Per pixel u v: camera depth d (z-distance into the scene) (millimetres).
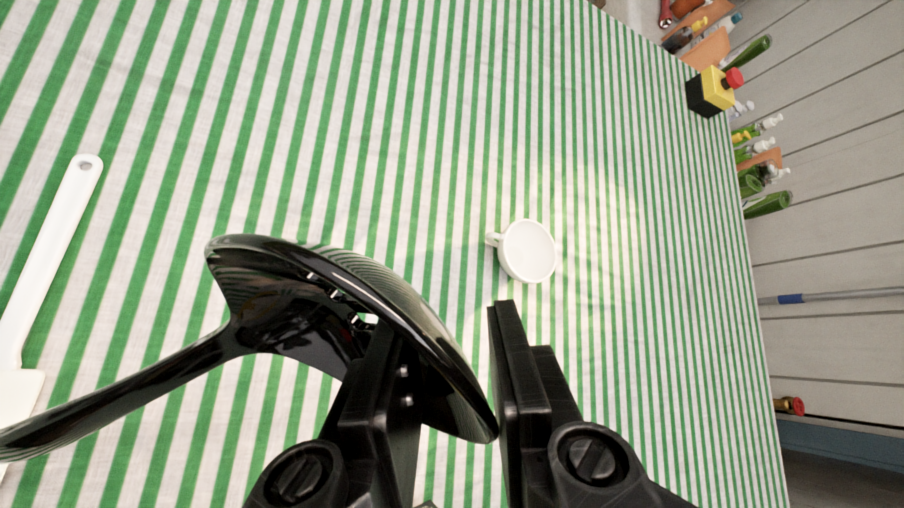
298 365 323
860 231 1095
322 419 322
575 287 491
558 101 558
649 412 503
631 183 596
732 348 623
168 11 337
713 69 698
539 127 526
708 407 562
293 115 369
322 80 391
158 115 316
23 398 241
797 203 1260
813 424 1102
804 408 1095
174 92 325
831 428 1055
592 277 510
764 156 1197
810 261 1188
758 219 1350
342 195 374
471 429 88
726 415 577
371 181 391
